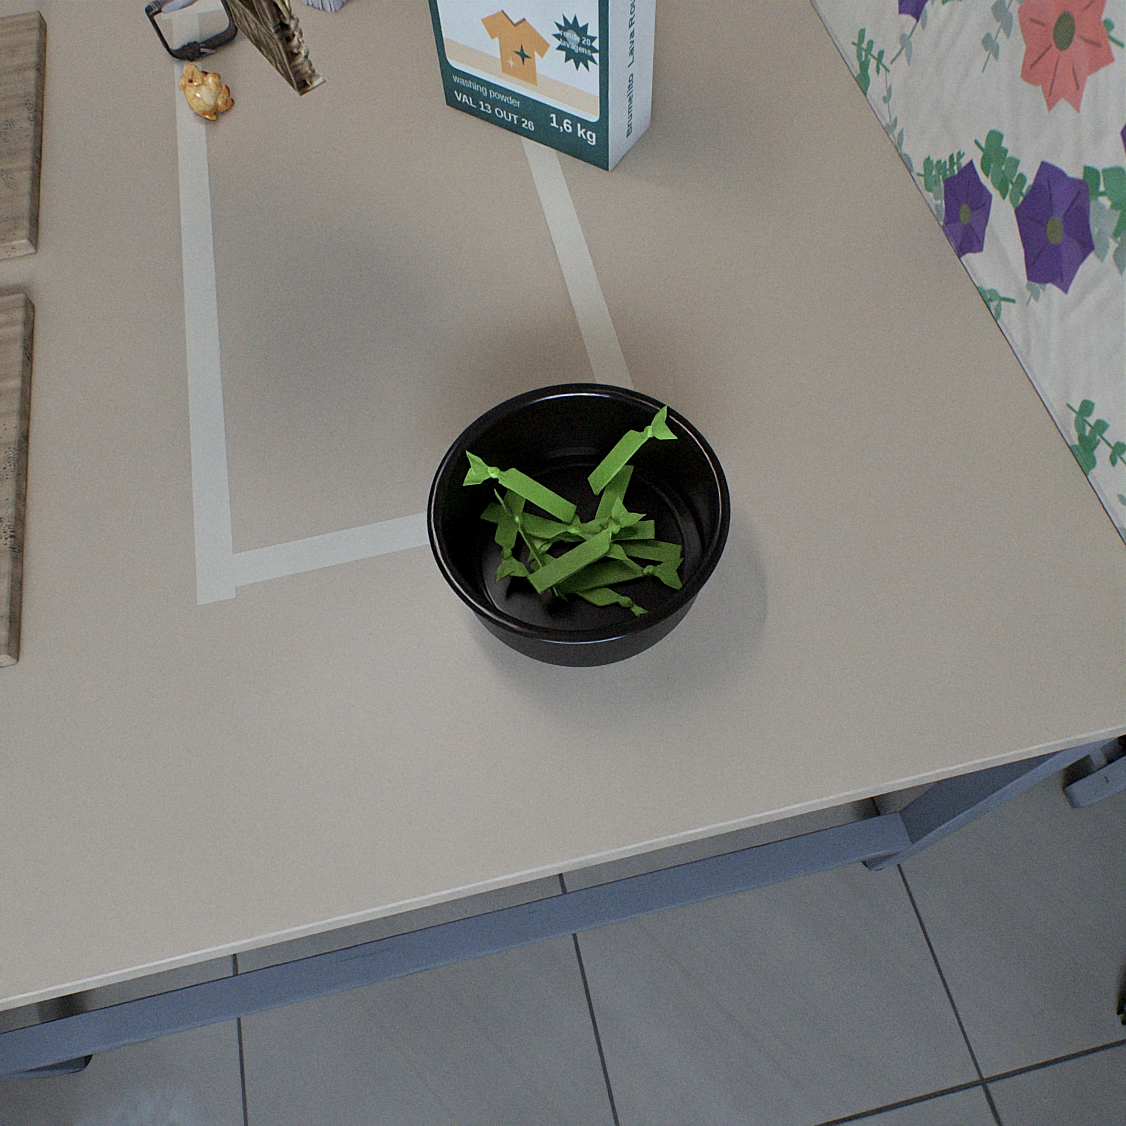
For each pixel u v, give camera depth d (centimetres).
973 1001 118.7
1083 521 67.4
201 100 88.8
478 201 84.8
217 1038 120.4
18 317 78.5
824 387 73.8
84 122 92.2
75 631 66.8
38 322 80.4
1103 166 60.4
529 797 60.0
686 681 63.1
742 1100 114.8
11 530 69.0
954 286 77.9
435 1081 117.1
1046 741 60.3
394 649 65.1
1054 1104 113.2
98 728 63.4
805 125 87.6
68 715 63.9
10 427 73.3
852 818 129.6
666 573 65.9
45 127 92.1
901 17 79.9
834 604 65.3
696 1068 116.5
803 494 69.4
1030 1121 112.5
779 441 71.6
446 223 83.7
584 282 79.8
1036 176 67.1
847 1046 116.9
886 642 63.8
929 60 77.2
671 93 90.4
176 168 88.6
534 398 65.4
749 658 63.7
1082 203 63.1
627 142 85.9
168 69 95.4
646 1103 115.1
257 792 60.9
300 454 73.0
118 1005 102.3
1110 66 57.9
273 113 91.6
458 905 126.5
